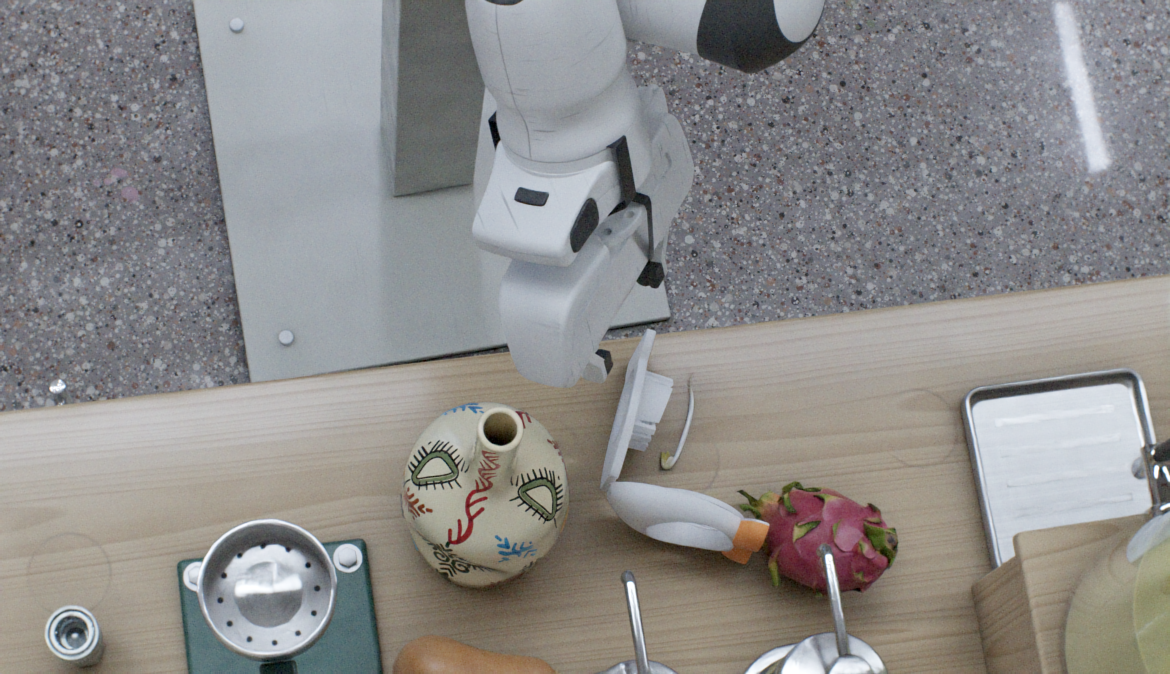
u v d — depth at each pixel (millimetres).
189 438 1556
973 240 2653
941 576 1581
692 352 1613
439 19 2126
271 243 2548
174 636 1513
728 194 2638
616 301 1350
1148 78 2746
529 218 1248
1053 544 1441
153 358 2506
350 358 2516
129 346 2507
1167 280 1670
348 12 2645
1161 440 1630
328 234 2558
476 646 1533
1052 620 1425
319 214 2564
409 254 2561
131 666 1503
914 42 2726
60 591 1514
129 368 2499
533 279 1290
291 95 2606
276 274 2537
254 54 2617
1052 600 1429
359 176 2583
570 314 1279
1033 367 1637
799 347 1623
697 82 2678
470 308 2549
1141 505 1609
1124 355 1648
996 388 1612
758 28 1203
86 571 1520
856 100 2693
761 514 1555
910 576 1579
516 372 1595
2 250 2525
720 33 1209
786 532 1521
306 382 1577
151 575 1524
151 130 2589
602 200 1260
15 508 1528
